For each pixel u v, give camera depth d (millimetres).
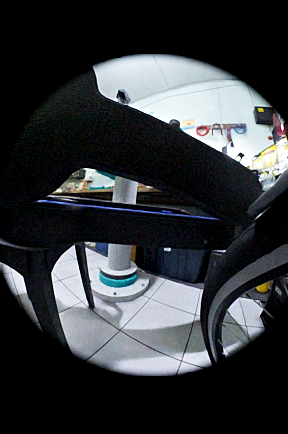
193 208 1462
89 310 522
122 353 322
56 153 147
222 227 349
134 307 612
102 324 452
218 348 184
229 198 262
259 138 1082
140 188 1098
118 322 485
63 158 154
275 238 70
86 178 2511
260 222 84
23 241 186
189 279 934
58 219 232
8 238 181
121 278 732
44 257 215
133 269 831
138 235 329
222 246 353
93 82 140
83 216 292
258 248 85
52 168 151
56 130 138
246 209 291
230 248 126
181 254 956
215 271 150
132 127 176
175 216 343
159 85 1549
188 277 938
